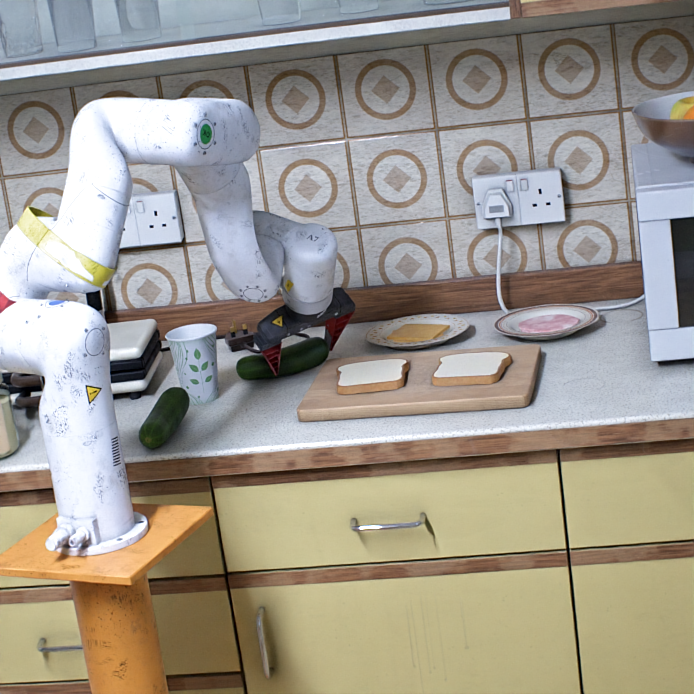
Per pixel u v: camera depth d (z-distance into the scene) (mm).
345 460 2496
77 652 2676
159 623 2641
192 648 2646
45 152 3046
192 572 2608
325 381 2694
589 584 2527
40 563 2226
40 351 2172
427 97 2927
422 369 2685
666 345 2580
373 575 2568
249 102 2970
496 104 2914
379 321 3039
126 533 2257
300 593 2594
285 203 3015
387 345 2837
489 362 2631
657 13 2839
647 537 2494
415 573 2558
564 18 2863
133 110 2265
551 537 2514
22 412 2819
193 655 2650
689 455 2449
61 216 2211
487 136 2932
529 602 2549
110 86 2995
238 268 2498
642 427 2422
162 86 2982
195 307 3076
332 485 2536
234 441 2549
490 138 2933
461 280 2997
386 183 2980
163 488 2572
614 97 2884
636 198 2531
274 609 2608
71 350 2159
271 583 2594
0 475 2578
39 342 2170
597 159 2919
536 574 2534
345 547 2562
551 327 2819
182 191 3033
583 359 2690
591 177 2929
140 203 3013
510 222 2940
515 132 2924
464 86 2913
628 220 2942
